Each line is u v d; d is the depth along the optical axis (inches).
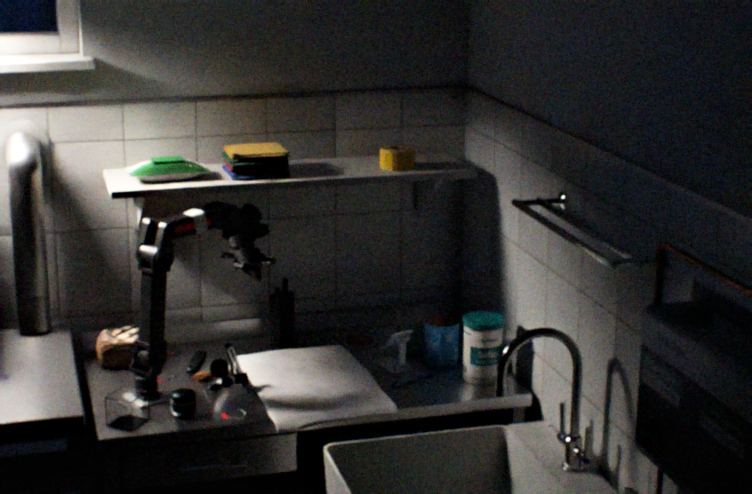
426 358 142.43
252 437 128.12
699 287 101.21
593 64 118.05
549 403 132.69
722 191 97.89
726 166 97.11
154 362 131.01
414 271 154.97
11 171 135.82
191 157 144.29
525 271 136.67
